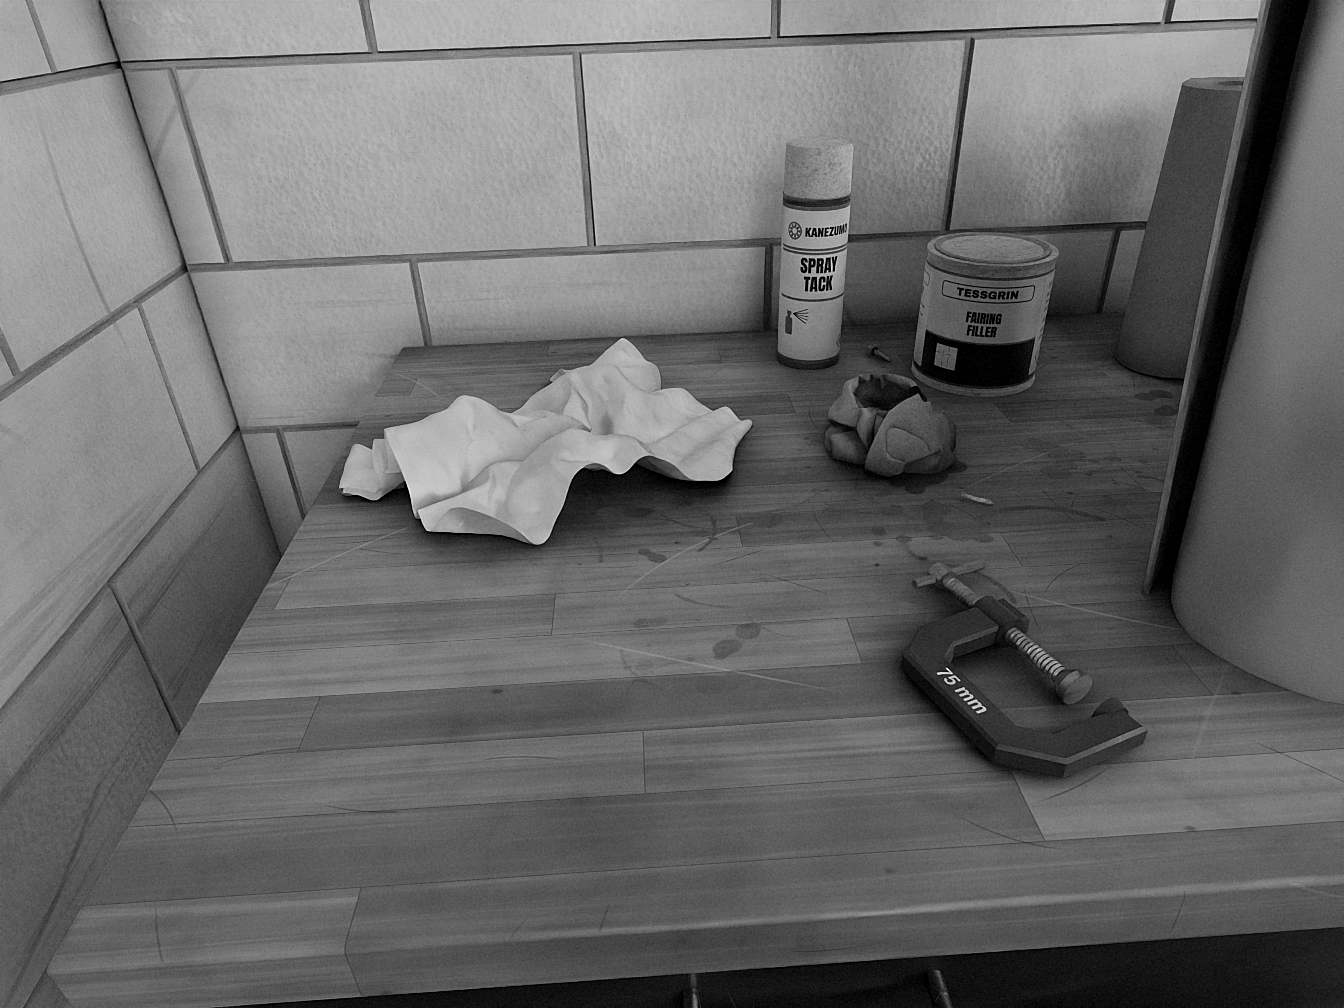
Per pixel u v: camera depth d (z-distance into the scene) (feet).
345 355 3.347
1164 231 2.689
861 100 2.974
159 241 2.990
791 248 2.832
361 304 3.247
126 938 1.282
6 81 2.311
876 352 3.074
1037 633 1.800
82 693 2.461
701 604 1.916
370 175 3.013
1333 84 1.260
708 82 2.919
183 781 1.532
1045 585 1.937
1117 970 1.518
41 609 2.314
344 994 1.314
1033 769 1.468
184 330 3.123
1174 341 2.791
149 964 1.252
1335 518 1.449
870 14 2.840
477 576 2.031
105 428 2.633
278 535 3.753
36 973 2.224
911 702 1.643
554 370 3.077
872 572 1.998
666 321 3.346
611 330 3.353
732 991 1.486
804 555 2.064
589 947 1.286
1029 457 2.437
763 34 2.853
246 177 2.994
